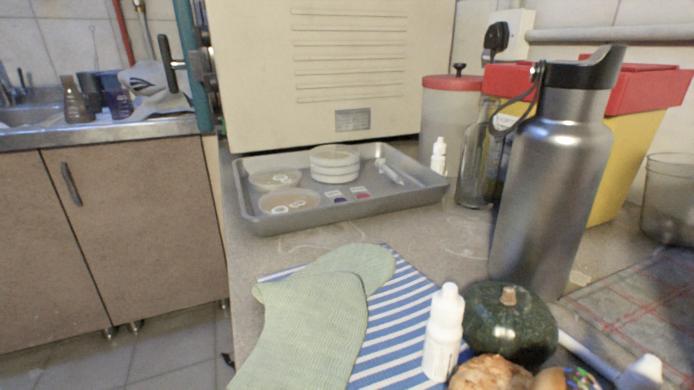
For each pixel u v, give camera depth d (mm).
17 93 1310
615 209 447
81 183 1068
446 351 227
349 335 276
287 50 613
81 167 1051
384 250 389
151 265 1258
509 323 233
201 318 1451
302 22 604
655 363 182
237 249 400
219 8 549
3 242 1050
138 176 1122
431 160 580
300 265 369
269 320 285
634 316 295
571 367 166
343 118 706
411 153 743
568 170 257
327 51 640
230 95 606
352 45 654
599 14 518
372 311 306
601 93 244
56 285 1159
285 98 645
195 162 1174
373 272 352
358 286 322
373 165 660
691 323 287
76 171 1050
